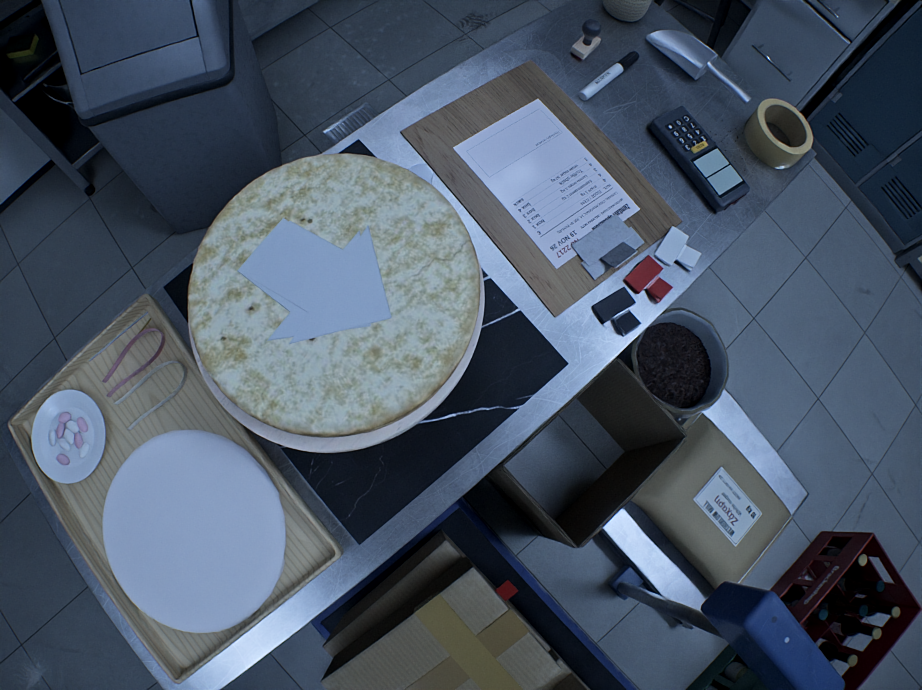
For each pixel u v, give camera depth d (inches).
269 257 21.90
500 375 27.21
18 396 59.53
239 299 21.52
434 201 22.77
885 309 67.26
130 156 47.98
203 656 23.41
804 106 67.72
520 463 60.74
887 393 64.45
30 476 25.02
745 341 65.02
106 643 53.71
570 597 57.67
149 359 26.52
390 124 30.24
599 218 29.30
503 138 30.15
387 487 25.82
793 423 62.96
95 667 52.90
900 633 47.91
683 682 55.64
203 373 21.87
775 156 29.97
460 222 22.62
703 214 29.88
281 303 21.51
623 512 56.87
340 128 68.96
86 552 23.62
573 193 29.56
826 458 62.13
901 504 61.06
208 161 52.74
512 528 59.15
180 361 26.57
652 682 55.62
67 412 25.23
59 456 24.62
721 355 52.49
